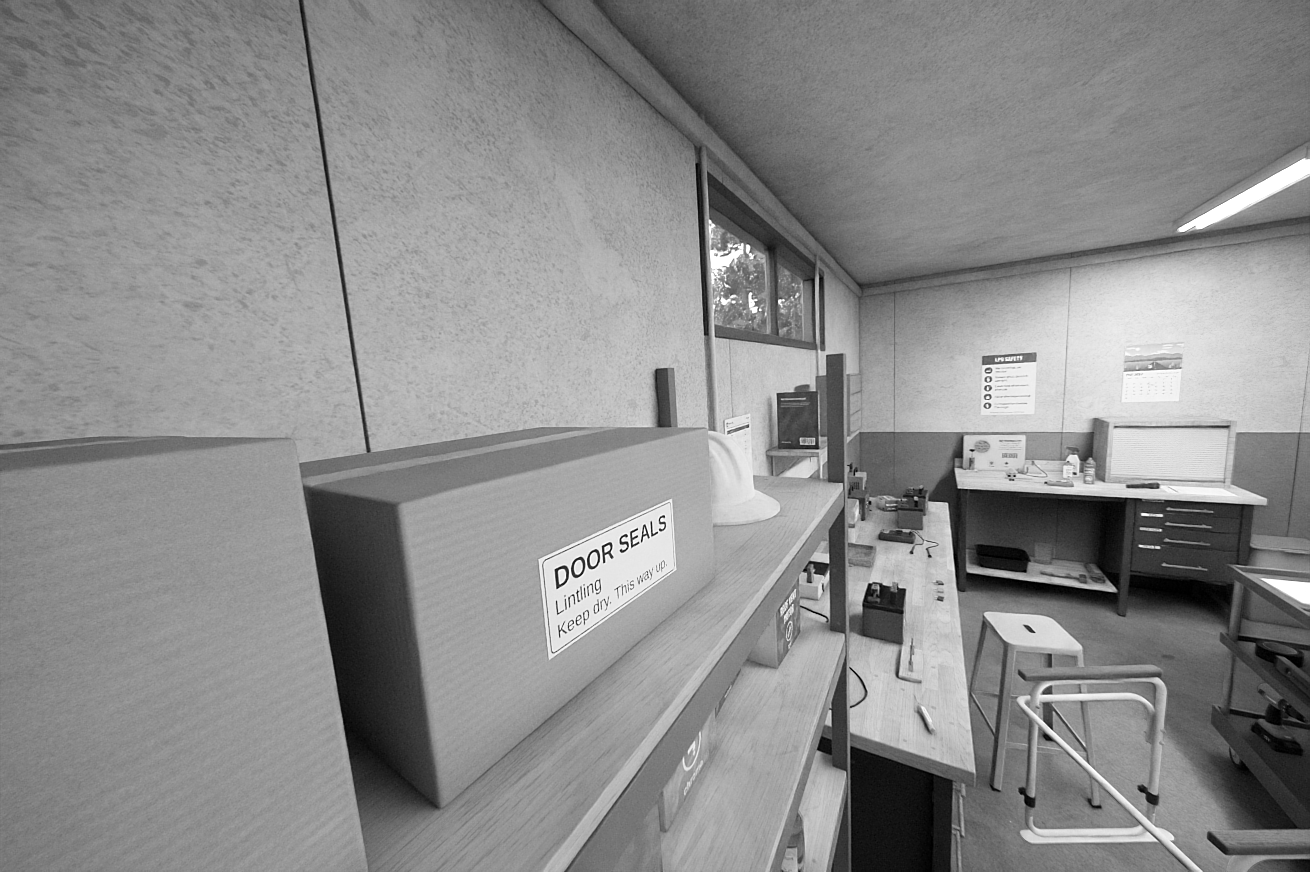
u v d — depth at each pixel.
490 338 0.718
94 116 0.378
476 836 0.239
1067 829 1.713
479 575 0.271
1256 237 2.933
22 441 0.350
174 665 0.161
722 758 0.684
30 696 0.134
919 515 2.516
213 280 0.441
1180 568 2.946
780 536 0.656
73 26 0.368
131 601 0.152
